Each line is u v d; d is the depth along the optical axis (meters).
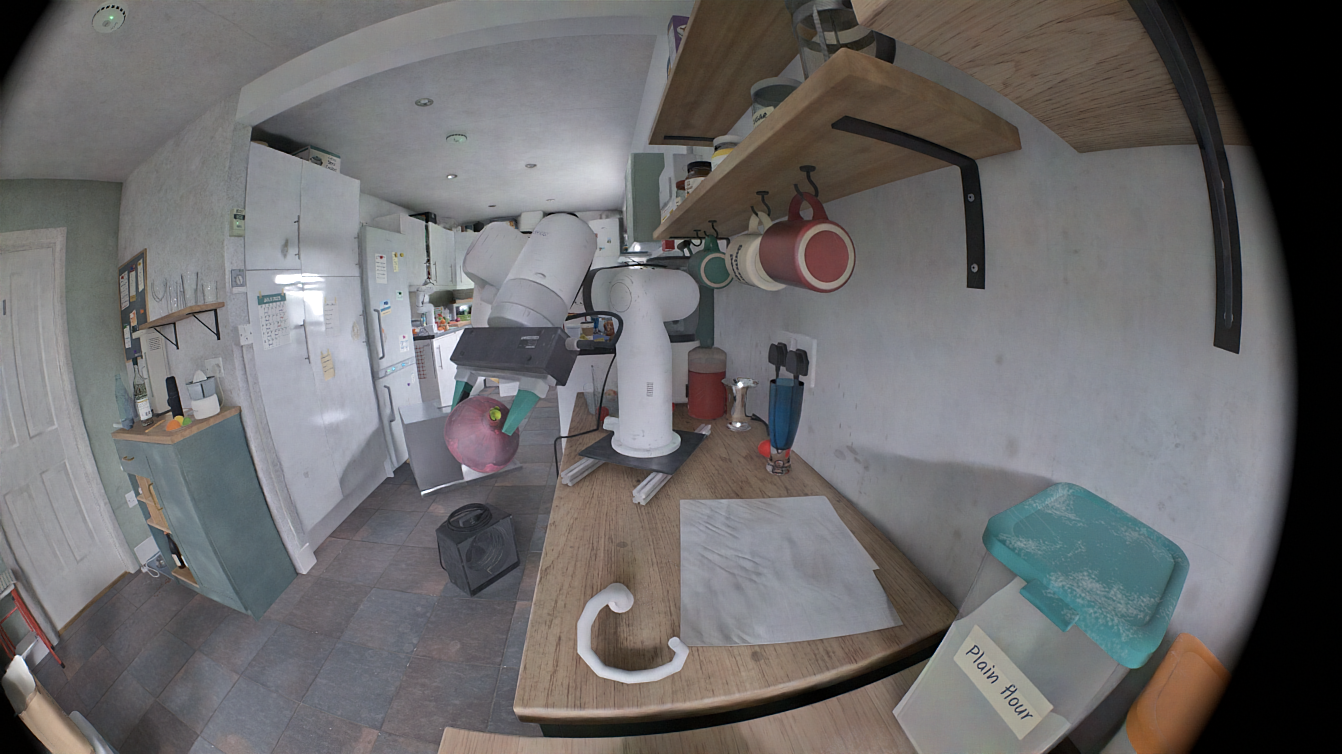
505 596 1.463
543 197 4.208
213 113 0.835
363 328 2.248
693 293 0.667
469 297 5.433
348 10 0.711
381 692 0.902
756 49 0.470
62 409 0.588
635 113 2.071
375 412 2.378
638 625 0.331
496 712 0.909
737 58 0.508
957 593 0.268
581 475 0.639
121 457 0.804
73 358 0.660
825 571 0.369
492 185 3.478
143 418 0.873
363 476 2.158
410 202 3.590
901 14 0.081
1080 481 0.145
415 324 3.713
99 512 0.773
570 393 2.093
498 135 2.259
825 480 0.574
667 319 0.668
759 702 0.244
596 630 0.326
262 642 0.937
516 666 1.106
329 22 0.730
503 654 1.157
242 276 1.137
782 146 0.304
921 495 0.353
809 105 0.212
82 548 0.576
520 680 0.266
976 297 0.263
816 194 0.363
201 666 0.674
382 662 1.032
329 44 0.843
